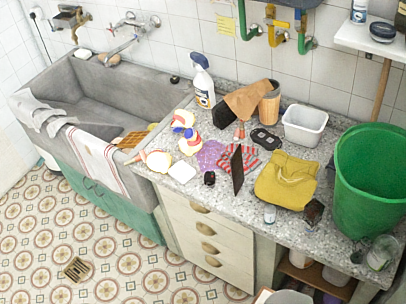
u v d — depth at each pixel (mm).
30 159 2538
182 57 1509
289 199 997
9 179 2422
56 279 1901
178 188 1160
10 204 2345
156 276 1863
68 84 1996
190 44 1426
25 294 1840
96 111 2006
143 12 1450
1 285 1889
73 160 1651
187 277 1839
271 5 975
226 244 1376
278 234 994
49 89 1893
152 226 1747
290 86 1273
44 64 2362
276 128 1293
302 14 934
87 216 2201
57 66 1883
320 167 1141
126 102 1879
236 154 1018
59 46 2079
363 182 1038
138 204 1506
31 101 1684
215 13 1238
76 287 1857
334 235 963
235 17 1200
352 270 881
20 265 1985
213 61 1418
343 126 1218
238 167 1061
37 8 1886
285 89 1297
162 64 1622
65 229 2147
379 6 868
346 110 1190
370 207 781
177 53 1510
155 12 1410
